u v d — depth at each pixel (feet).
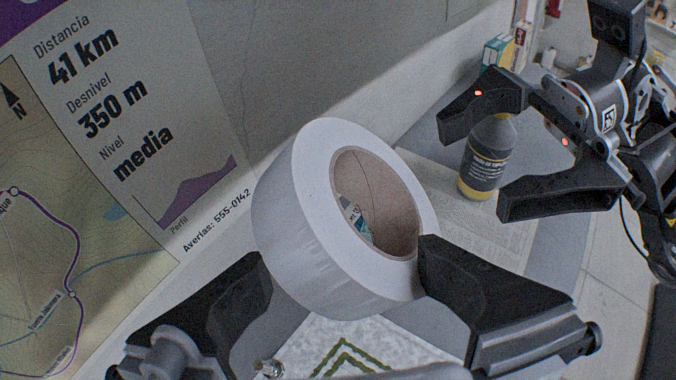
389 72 1.405
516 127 1.847
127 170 0.612
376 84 1.368
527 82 0.653
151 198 0.711
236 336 0.372
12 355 0.363
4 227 0.332
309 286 0.433
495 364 0.207
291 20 0.808
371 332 1.115
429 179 1.613
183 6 0.522
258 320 1.192
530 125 1.855
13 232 0.357
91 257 0.589
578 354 0.212
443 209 1.478
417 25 1.385
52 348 0.497
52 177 0.428
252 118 0.901
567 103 0.520
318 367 1.033
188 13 0.543
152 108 0.601
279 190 0.438
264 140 0.991
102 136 0.514
